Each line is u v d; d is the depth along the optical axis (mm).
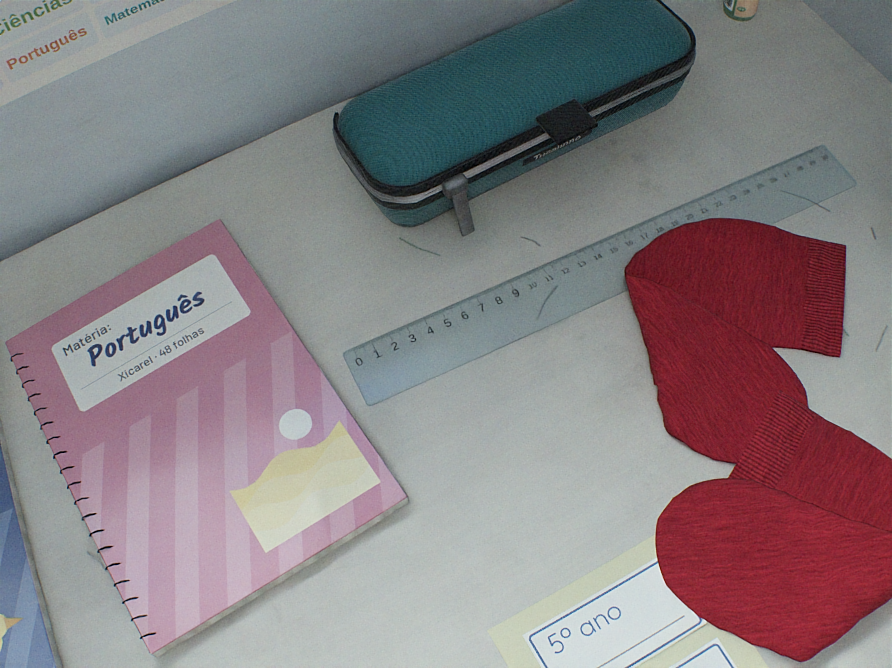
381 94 494
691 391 454
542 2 624
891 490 428
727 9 595
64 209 558
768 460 440
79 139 523
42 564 440
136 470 453
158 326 494
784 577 411
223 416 465
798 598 404
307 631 418
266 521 436
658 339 466
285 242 527
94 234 540
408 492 449
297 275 515
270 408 466
